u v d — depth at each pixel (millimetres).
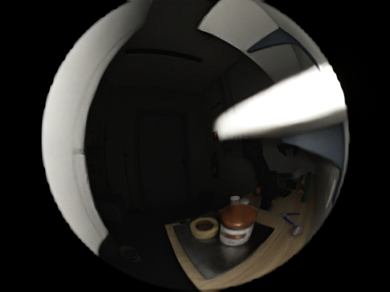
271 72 292
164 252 478
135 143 1541
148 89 1772
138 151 1623
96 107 1004
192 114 2140
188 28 613
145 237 677
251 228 145
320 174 160
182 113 2029
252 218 153
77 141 67
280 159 756
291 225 111
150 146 1766
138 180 1455
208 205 1670
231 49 955
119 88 1471
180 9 282
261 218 260
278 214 224
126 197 1281
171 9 261
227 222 166
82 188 58
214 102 1898
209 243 168
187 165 1987
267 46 137
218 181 1771
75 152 63
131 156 1484
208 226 261
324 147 58
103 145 1245
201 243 171
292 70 211
